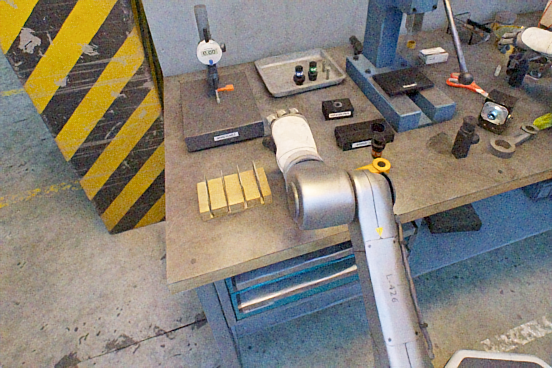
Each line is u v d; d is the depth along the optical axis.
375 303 0.419
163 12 1.072
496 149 0.836
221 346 0.919
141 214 1.629
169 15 1.082
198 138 0.864
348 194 0.447
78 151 1.340
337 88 1.102
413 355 0.397
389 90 0.955
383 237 0.445
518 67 1.043
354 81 1.121
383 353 0.405
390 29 1.004
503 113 0.868
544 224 1.435
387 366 0.397
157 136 1.408
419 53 1.219
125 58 1.189
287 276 0.804
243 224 0.716
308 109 1.020
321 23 1.256
